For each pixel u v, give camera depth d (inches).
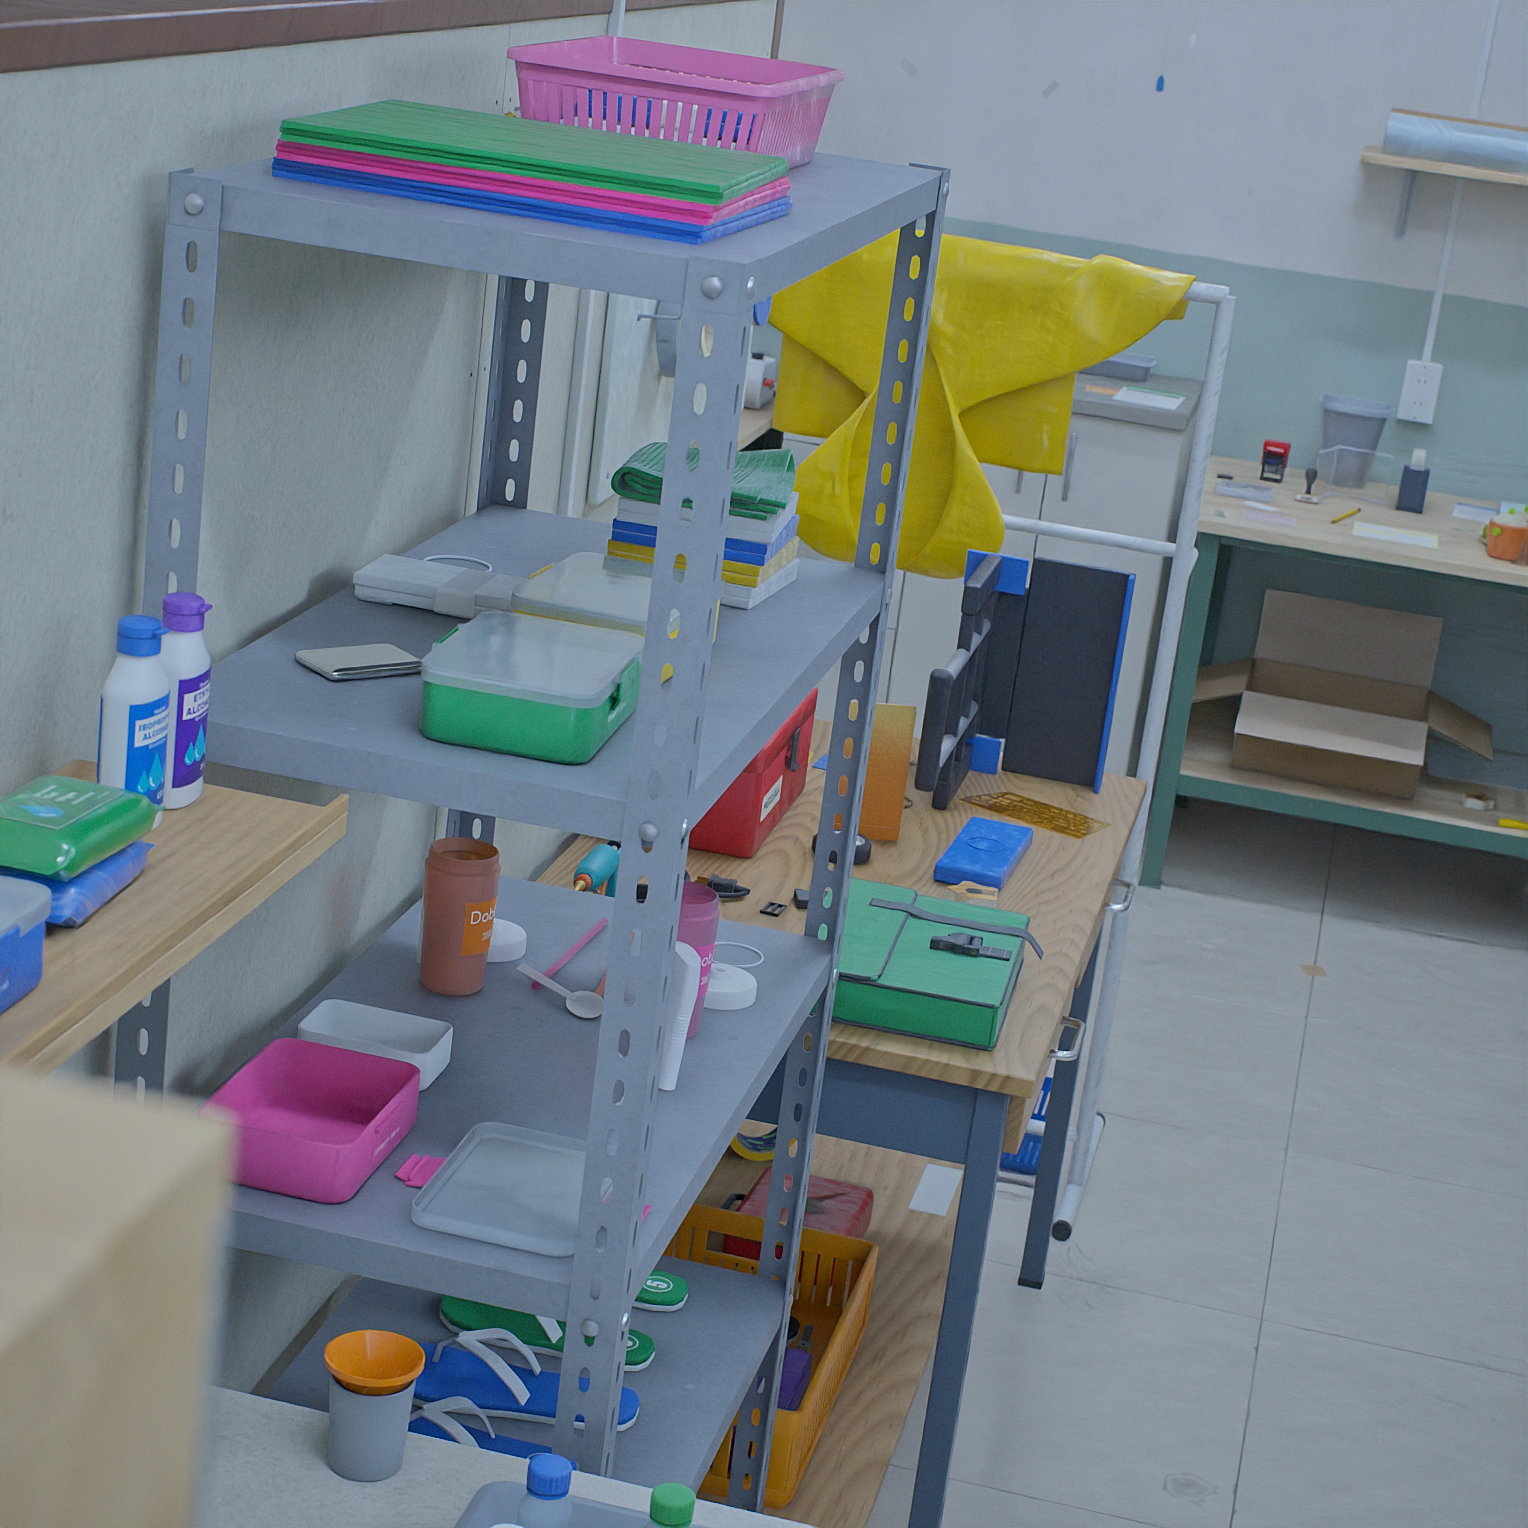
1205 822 244.32
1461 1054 201.42
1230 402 240.78
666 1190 89.31
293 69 85.47
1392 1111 190.26
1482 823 221.32
